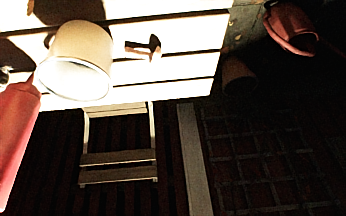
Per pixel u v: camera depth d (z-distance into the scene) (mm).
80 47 195
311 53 855
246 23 1074
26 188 1208
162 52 286
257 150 1209
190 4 222
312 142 1241
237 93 1215
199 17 238
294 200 1059
